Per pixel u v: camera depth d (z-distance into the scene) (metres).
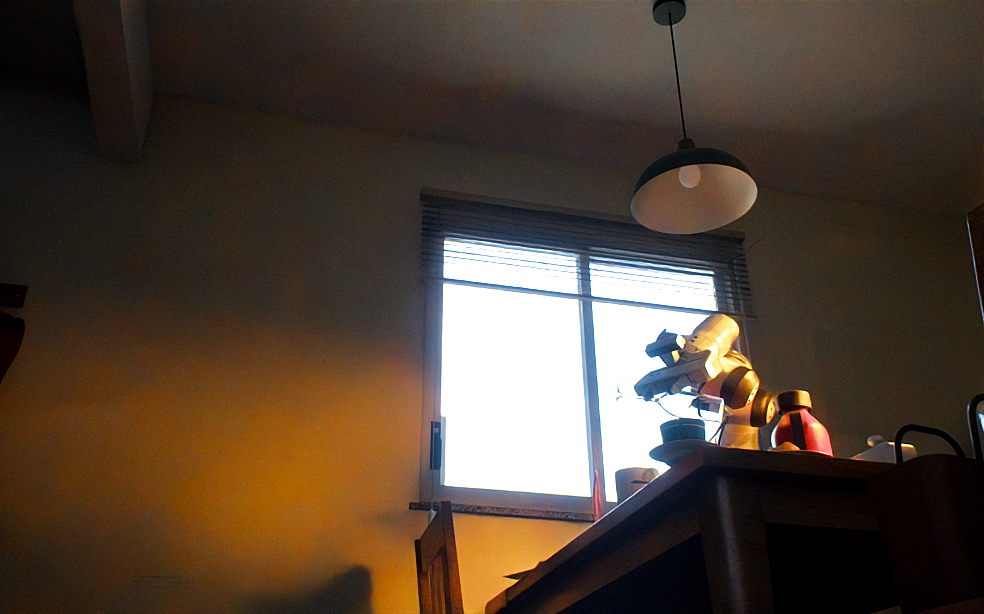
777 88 3.238
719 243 3.568
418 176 3.373
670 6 2.872
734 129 3.430
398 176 3.351
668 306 3.317
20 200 2.954
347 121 3.387
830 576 2.171
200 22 2.971
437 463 2.898
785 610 2.499
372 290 3.106
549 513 2.864
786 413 1.981
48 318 2.798
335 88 3.234
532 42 3.039
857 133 3.455
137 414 2.727
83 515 2.565
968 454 3.382
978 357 3.609
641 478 1.901
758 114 3.357
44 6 2.919
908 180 3.713
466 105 3.308
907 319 3.613
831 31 3.005
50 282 2.852
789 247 3.642
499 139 3.475
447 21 2.959
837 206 3.807
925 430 1.427
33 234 2.911
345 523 2.723
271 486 2.722
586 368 3.192
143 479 2.646
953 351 3.593
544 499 2.931
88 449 2.649
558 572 2.157
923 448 3.347
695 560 2.044
